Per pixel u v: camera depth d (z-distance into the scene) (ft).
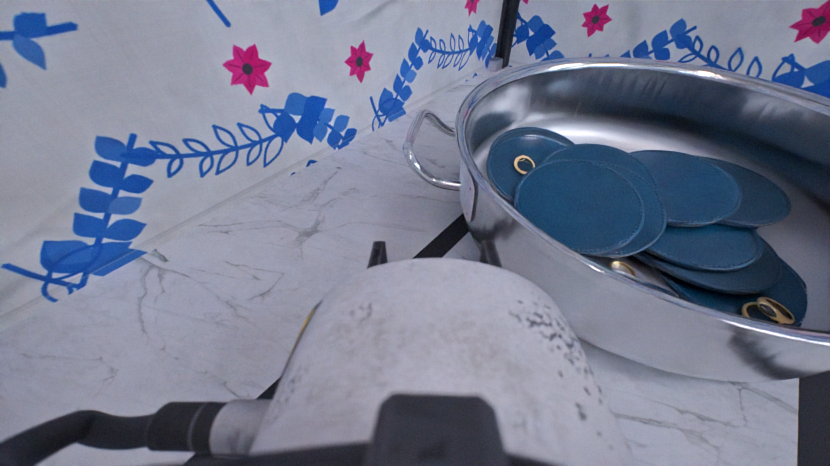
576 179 0.873
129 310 0.749
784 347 0.420
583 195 0.840
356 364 0.180
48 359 0.671
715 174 0.861
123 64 0.663
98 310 0.751
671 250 0.737
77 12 0.585
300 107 1.016
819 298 0.682
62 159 0.662
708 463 0.519
